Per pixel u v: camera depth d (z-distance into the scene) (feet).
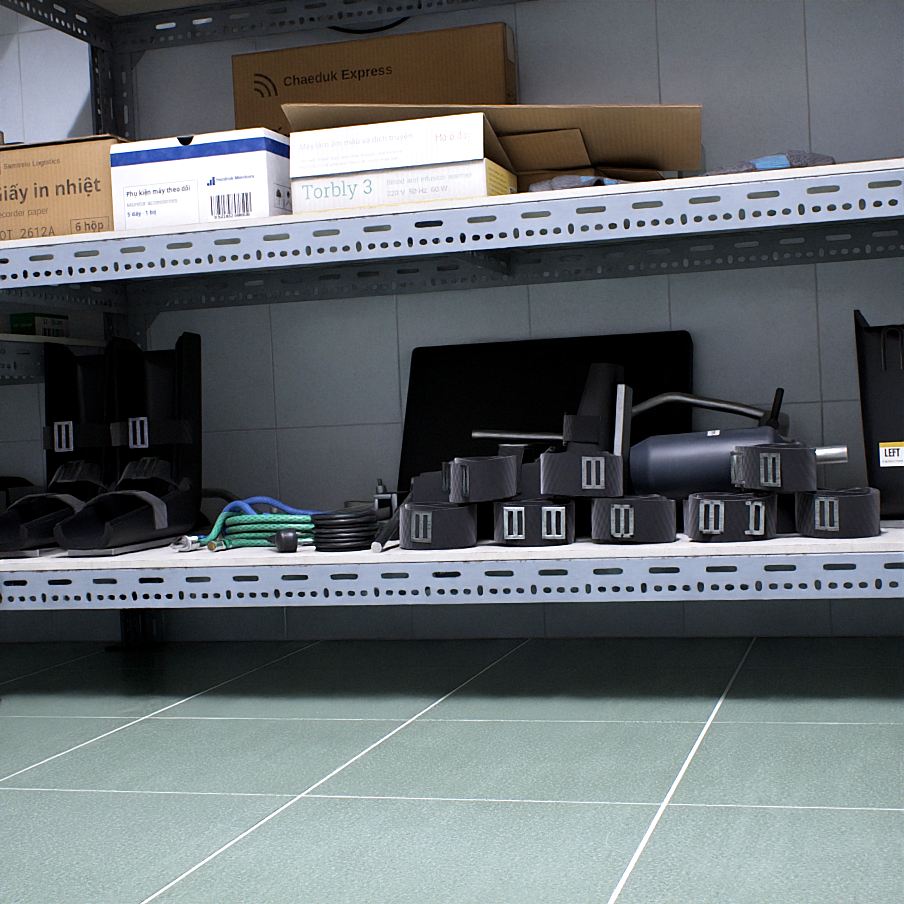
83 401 8.605
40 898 4.363
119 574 7.235
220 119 9.329
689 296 8.577
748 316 8.491
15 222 7.824
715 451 6.916
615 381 7.272
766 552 6.387
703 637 8.614
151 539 7.840
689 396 7.788
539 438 7.995
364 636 9.201
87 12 9.023
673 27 8.543
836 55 8.304
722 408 7.741
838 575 6.309
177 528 8.048
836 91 8.312
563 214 6.571
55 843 4.944
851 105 8.293
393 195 7.196
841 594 6.309
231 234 7.006
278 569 7.007
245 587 7.056
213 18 9.123
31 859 4.771
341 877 4.420
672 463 6.959
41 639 9.820
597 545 6.771
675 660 7.887
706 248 8.540
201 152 7.364
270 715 6.943
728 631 8.591
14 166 7.814
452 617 9.042
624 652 8.226
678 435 7.050
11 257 7.329
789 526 6.865
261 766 5.911
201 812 5.248
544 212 6.997
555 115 7.231
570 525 6.881
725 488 6.947
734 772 5.439
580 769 5.600
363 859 4.590
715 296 8.537
